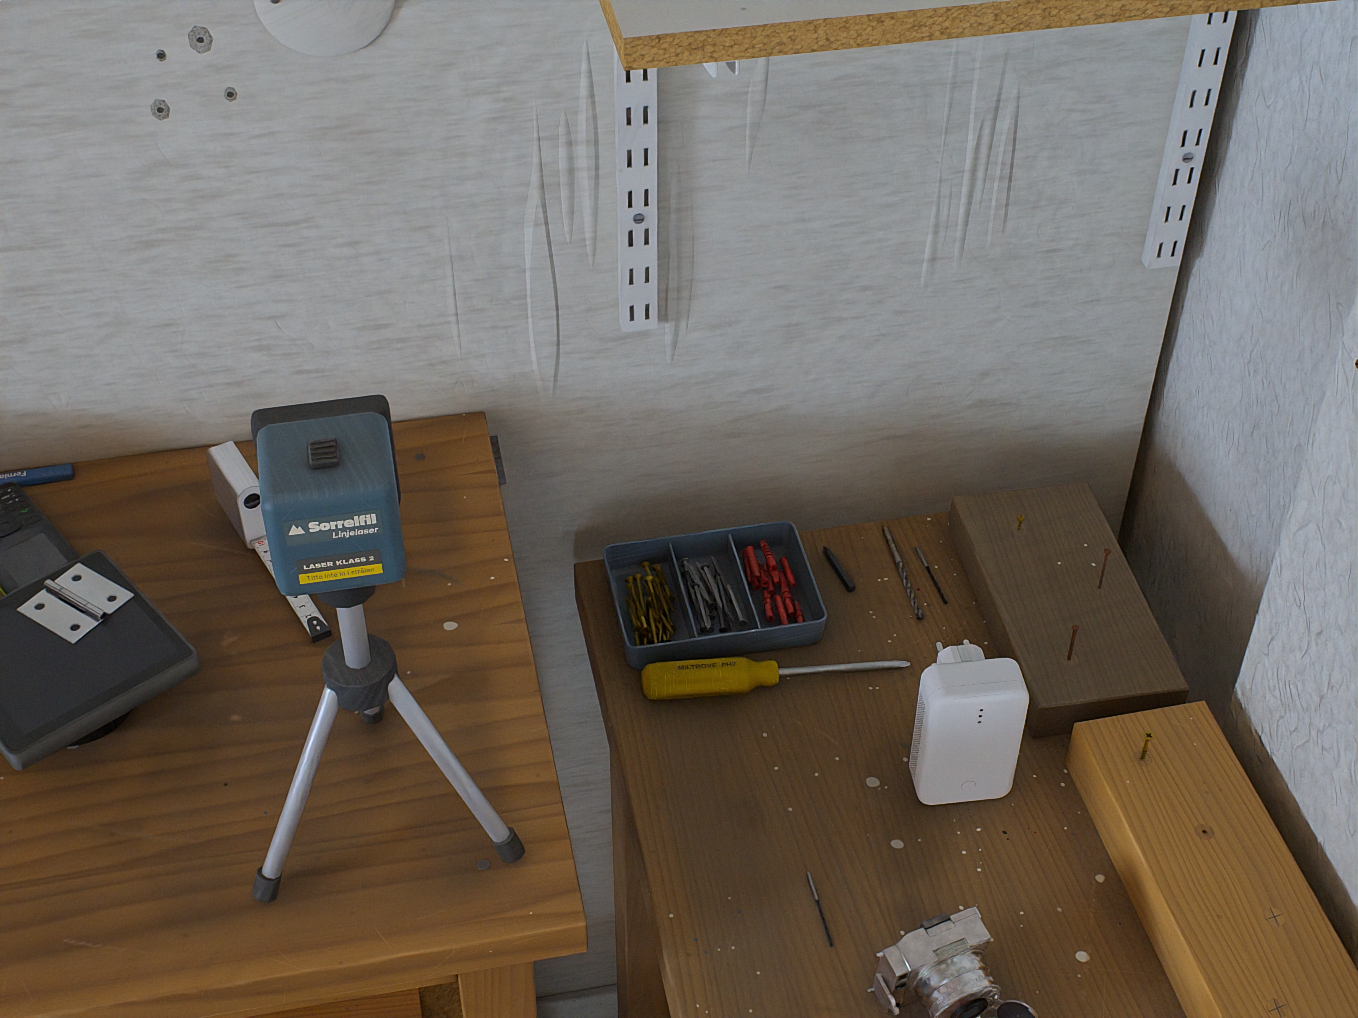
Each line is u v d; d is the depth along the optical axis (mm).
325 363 1324
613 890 1814
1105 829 1243
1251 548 1402
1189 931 1148
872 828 1260
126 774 1125
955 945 1128
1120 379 1492
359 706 1002
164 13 1126
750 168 1286
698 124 1254
